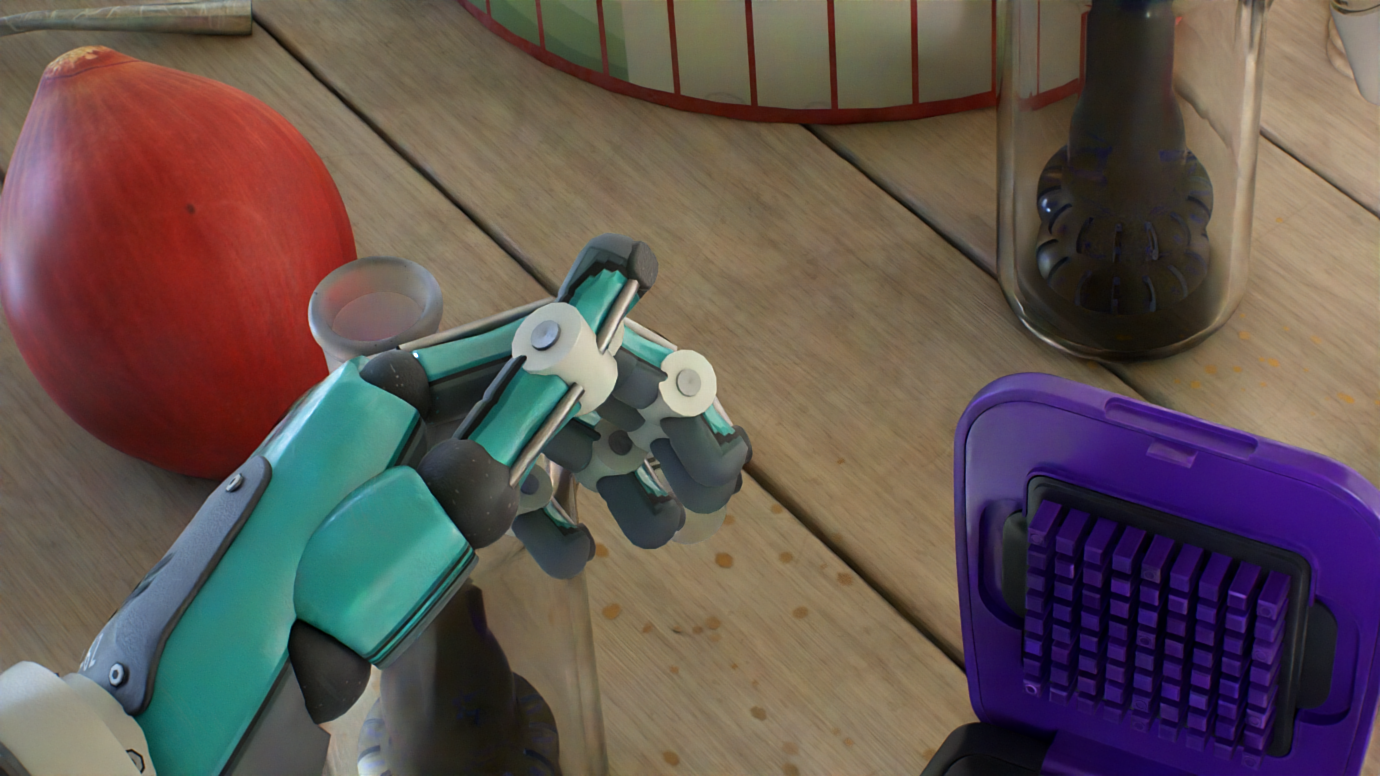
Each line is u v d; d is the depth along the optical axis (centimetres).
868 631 60.6
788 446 64.2
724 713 59.5
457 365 44.6
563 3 71.2
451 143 71.4
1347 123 69.9
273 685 42.2
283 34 74.7
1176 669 46.8
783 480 63.5
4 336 67.9
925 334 66.2
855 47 69.4
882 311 66.7
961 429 47.1
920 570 61.6
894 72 69.9
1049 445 46.4
